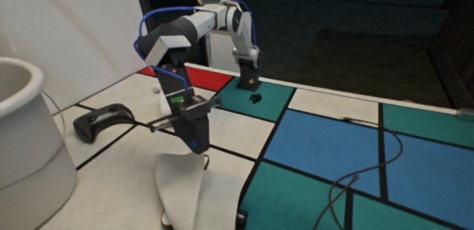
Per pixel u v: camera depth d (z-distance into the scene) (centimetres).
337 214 52.9
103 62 95.9
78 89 90.0
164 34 42.2
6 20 70.6
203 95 93.5
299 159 65.3
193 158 53.0
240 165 63.9
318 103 87.1
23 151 45.0
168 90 44.4
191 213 43.8
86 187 60.3
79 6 84.8
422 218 52.9
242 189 57.8
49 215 53.5
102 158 67.7
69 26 83.3
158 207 54.9
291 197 56.0
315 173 61.5
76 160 67.6
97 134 76.0
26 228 50.7
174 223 46.0
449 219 53.1
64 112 85.9
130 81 103.7
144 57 45.3
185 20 49.2
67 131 77.6
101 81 96.9
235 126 77.3
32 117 45.7
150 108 86.9
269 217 52.2
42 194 50.5
